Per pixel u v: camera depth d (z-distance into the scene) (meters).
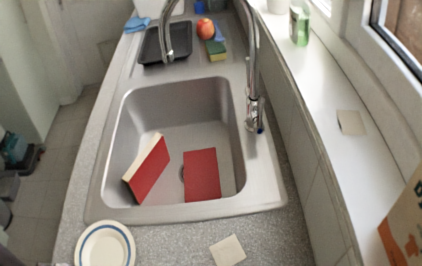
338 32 0.499
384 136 0.369
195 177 0.763
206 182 0.747
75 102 2.484
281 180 0.549
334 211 0.341
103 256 0.465
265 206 0.513
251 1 0.461
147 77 0.884
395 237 0.229
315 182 0.422
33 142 2.106
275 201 0.518
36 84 2.034
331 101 0.451
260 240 0.469
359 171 0.341
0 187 1.719
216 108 0.916
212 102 0.902
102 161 0.649
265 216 0.502
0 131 1.922
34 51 1.995
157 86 0.853
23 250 1.376
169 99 0.885
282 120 0.626
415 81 0.289
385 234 0.252
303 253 0.434
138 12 1.203
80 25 2.216
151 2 1.172
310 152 0.441
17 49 1.720
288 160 0.586
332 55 0.551
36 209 1.622
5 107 1.809
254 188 0.547
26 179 1.837
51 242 1.434
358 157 0.358
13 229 1.493
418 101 0.276
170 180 0.801
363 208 0.300
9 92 1.718
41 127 2.086
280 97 0.621
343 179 0.338
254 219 0.501
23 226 1.516
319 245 0.403
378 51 0.371
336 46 0.521
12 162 1.834
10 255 0.672
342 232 0.310
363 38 0.415
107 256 0.465
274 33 0.646
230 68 0.857
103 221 0.509
